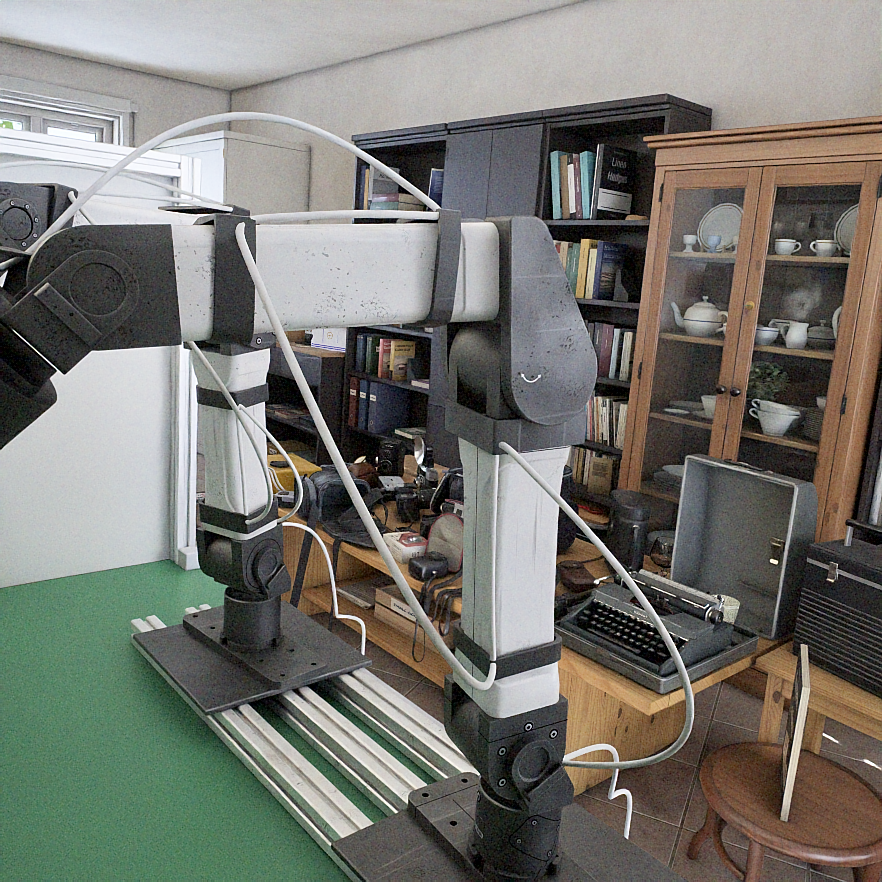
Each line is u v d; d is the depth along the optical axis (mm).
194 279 392
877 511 2607
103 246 371
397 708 836
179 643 920
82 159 1052
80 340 368
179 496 1228
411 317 459
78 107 5535
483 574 531
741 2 3104
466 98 4279
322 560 3196
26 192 582
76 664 929
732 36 3141
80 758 760
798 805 1760
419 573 2346
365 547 2604
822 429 2586
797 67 2960
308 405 342
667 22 3350
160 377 1204
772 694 2017
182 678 845
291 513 859
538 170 3513
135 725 819
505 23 4033
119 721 824
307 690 851
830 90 2878
